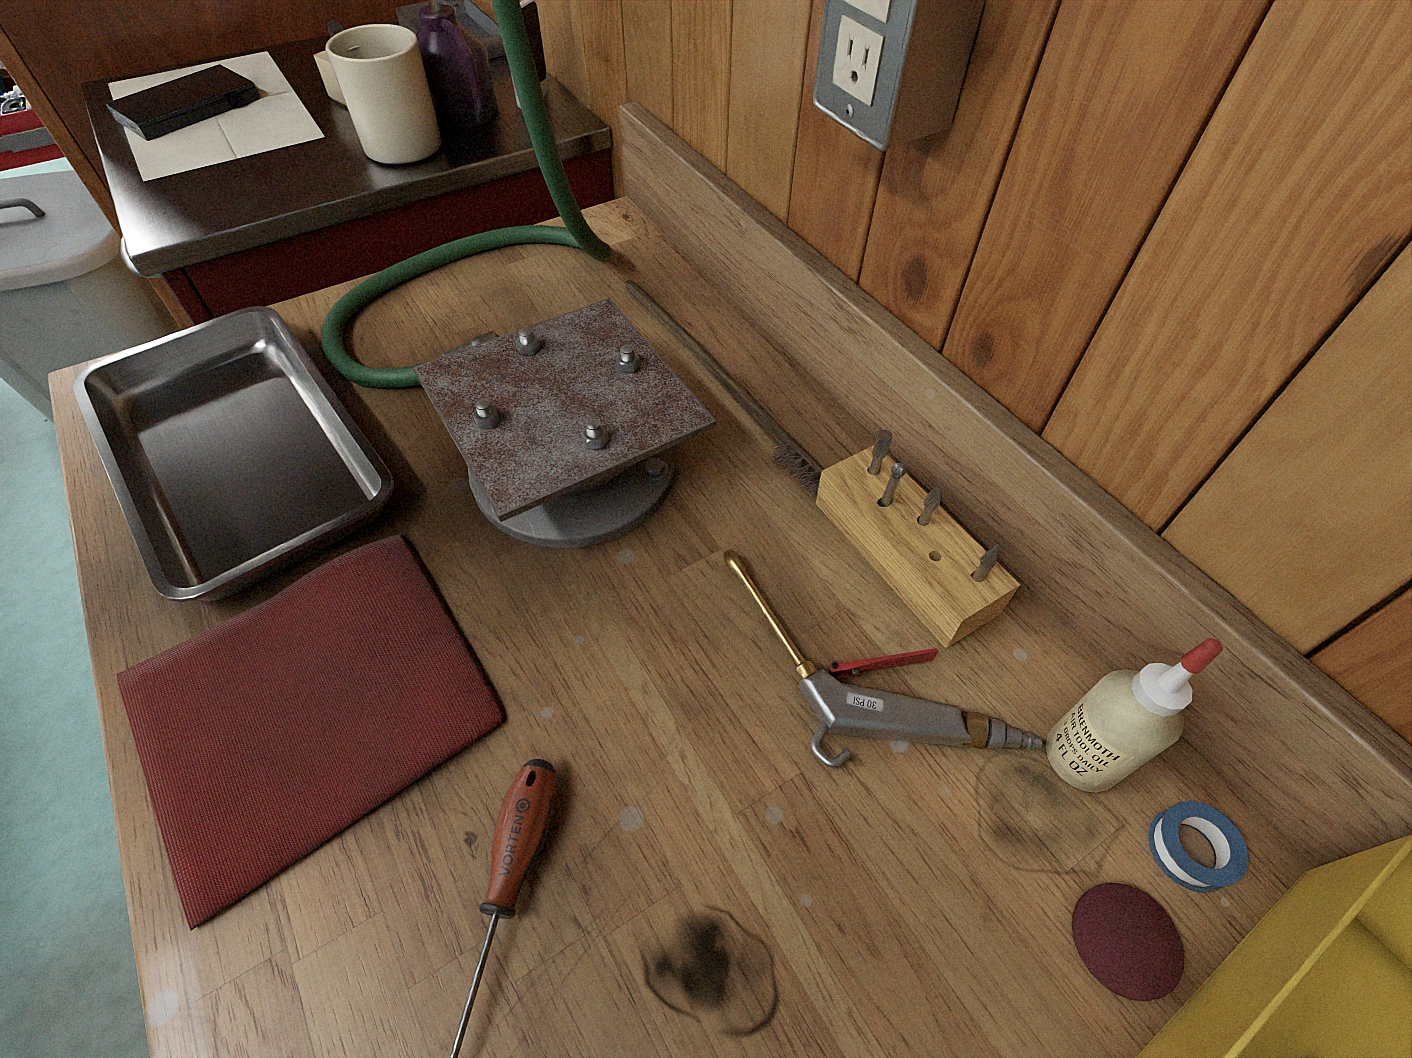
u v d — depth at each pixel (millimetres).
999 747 420
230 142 748
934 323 499
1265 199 305
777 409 594
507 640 467
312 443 560
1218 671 395
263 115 783
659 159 684
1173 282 351
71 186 1466
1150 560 403
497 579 493
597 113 803
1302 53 275
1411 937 355
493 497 443
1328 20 265
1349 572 338
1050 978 363
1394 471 306
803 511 532
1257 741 393
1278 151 294
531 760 402
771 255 592
